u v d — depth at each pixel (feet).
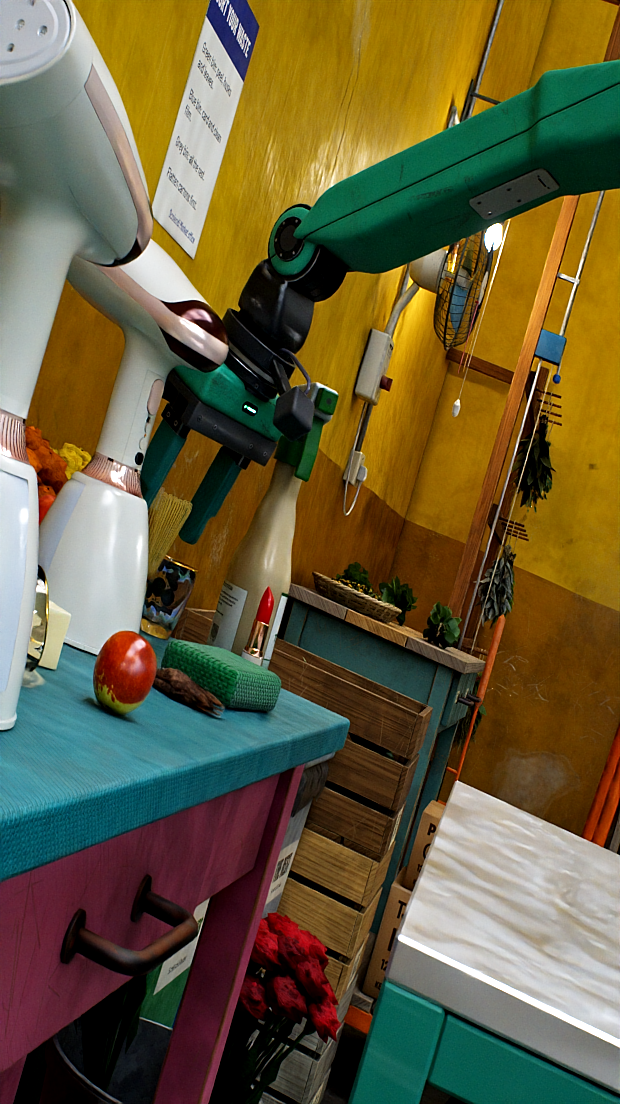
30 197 1.952
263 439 3.744
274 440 3.778
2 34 1.766
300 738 3.370
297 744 3.348
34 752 1.966
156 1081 5.046
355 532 14.564
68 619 2.706
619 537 17.295
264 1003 4.382
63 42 1.733
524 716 17.420
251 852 3.868
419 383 15.932
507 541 17.573
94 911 2.300
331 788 8.742
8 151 1.853
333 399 3.764
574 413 17.484
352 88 9.584
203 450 8.555
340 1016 8.759
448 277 12.455
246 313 3.576
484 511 14.372
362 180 3.410
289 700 3.948
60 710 2.350
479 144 3.231
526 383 14.446
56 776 1.883
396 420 15.109
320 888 9.224
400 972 1.745
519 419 17.620
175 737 2.571
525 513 17.545
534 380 14.396
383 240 3.424
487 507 14.368
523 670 17.451
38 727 2.141
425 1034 1.737
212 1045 3.972
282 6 7.691
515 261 17.731
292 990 4.421
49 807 1.740
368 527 15.271
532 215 17.717
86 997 2.399
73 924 2.184
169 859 2.705
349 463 12.691
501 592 14.888
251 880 3.973
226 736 2.837
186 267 7.357
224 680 3.204
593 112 3.059
